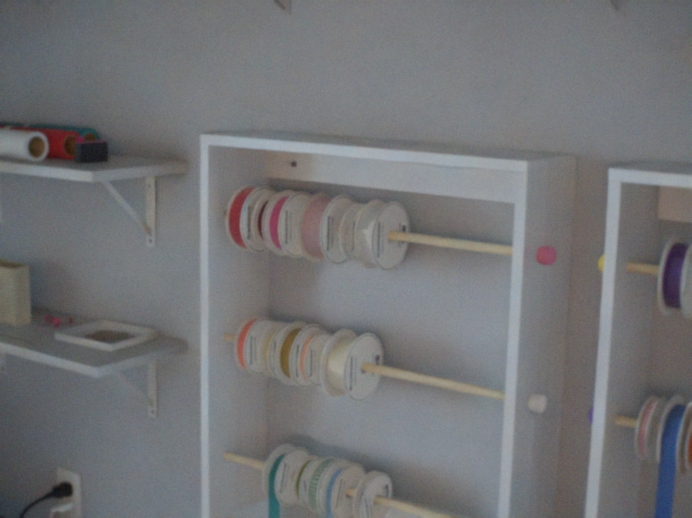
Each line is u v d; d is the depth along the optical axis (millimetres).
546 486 1608
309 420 1888
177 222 2000
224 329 1818
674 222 1483
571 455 1616
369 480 1674
